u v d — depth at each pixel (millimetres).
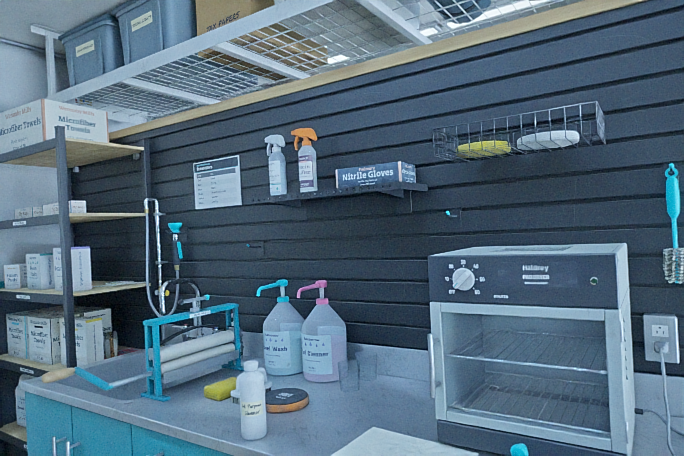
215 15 1882
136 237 2432
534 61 1357
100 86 2140
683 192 1186
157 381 1502
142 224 2401
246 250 2005
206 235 2140
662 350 1121
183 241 2229
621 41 1238
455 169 1494
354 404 1381
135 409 1433
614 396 892
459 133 1483
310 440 1158
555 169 1334
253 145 1966
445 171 1512
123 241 2496
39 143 2061
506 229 1412
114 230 2539
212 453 1220
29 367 2169
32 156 2324
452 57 1489
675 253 1133
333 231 1756
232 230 2047
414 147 1569
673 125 1182
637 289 1233
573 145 1320
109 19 2175
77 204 2131
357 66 1667
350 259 1735
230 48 1804
